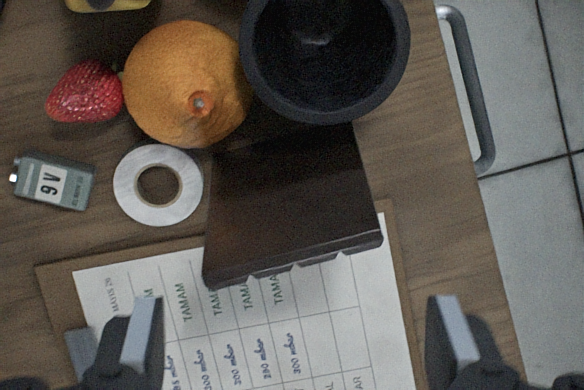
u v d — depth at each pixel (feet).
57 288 2.354
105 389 0.778
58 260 2.339
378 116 2.257
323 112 1.930
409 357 2.441
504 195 5.507
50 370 2.438
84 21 2.167
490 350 0.873
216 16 2.173
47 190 2.229
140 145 2.229
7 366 2.430
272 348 2.422
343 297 2.384
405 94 2.242
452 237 2.358
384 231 2.332
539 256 5.632
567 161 5.455
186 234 2.334
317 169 2.031
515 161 5.444
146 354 0.832
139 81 2.030
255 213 1.916
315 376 2.450
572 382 0.786
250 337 2.410
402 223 2.343
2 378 2.440
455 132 2.275
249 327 2.401
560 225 5.575
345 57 2.106
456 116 2.263
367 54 2.050
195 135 2.049
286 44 2.119
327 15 2.144
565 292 5.709
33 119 2.234
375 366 2.447
